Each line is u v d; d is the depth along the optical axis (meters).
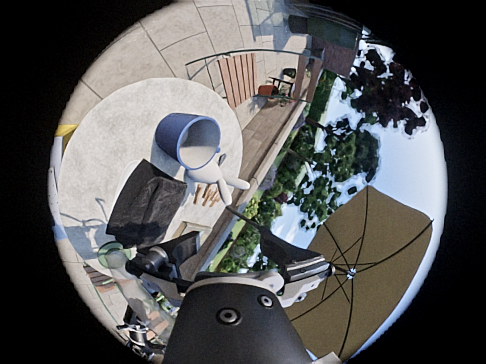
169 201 0.214
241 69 0.435
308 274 0.063
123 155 0.104
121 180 0.114
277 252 0.110
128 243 0.135
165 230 0.255
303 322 0.489
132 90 0.060
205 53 0.434
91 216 0.058
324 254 1.207
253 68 0.490
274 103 1.757
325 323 0.309
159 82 0.088
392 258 0.224
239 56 0.346
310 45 1.363
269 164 1.665
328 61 1.681
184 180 0.274
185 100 0.154
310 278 0.059
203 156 0.188
